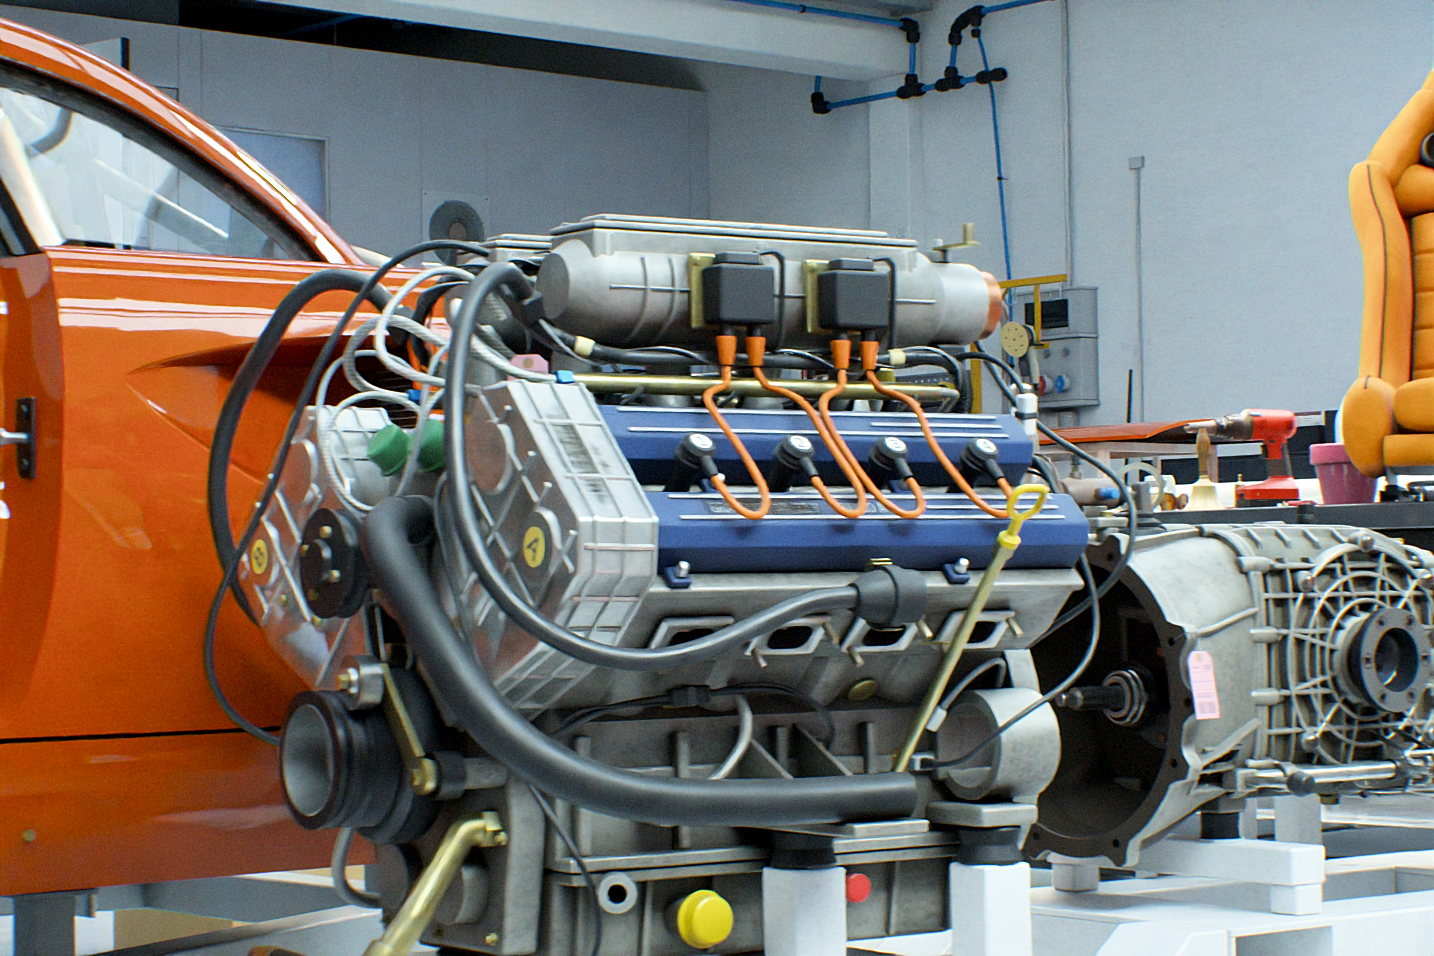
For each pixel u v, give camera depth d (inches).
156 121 134.38
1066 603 135.87
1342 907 128.95
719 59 535.29
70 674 119.49
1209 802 129.89
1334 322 483.54
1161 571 126.64
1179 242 508.01
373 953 102.46
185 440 123.22
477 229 560.73
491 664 102.06
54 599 118.88
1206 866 129.79
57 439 120.09
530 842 104.95
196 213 522.00
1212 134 502.87
